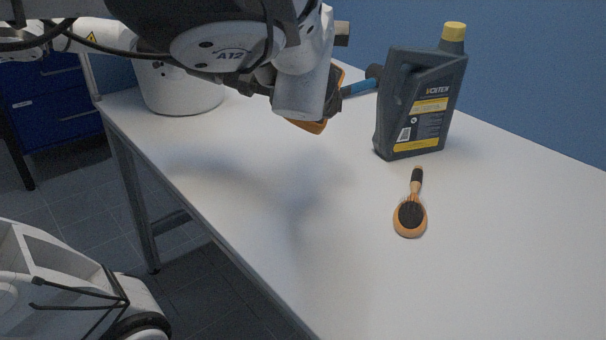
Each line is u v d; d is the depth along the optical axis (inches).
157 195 80.78
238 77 32.00
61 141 81.66
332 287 27.22
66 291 24.36
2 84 71.05
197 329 57.33
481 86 44.54
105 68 48.88
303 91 20.20
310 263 28.87
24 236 25.95
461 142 42.08
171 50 10.95
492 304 26.29
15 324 23.02
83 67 46.62
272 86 23.51
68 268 28.85
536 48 38.97
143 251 61.52
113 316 28.46
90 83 47.81
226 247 31.11
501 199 34.78
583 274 28.34
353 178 36.93
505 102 43.14
